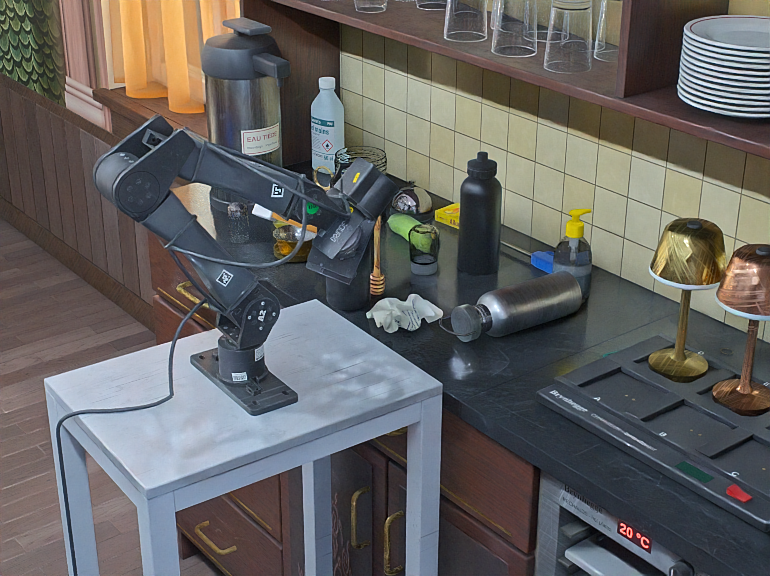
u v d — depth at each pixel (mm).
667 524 1534
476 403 1796
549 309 1987
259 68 2316
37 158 4362
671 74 1833
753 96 1649
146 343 3882
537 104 2241
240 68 2326
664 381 1795
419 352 1935
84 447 1699
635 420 1697
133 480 1557
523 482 1758
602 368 1831
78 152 4058
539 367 1893
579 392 1768
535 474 1743
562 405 1753
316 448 1670
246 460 1604
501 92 2309
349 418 1684
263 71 2307
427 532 1859
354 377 1780
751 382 1785
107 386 1754
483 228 2155
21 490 3160
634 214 2122
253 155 2406
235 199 2442
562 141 2215
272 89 2382
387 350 1854
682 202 2031
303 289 2140
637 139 2073
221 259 1555
